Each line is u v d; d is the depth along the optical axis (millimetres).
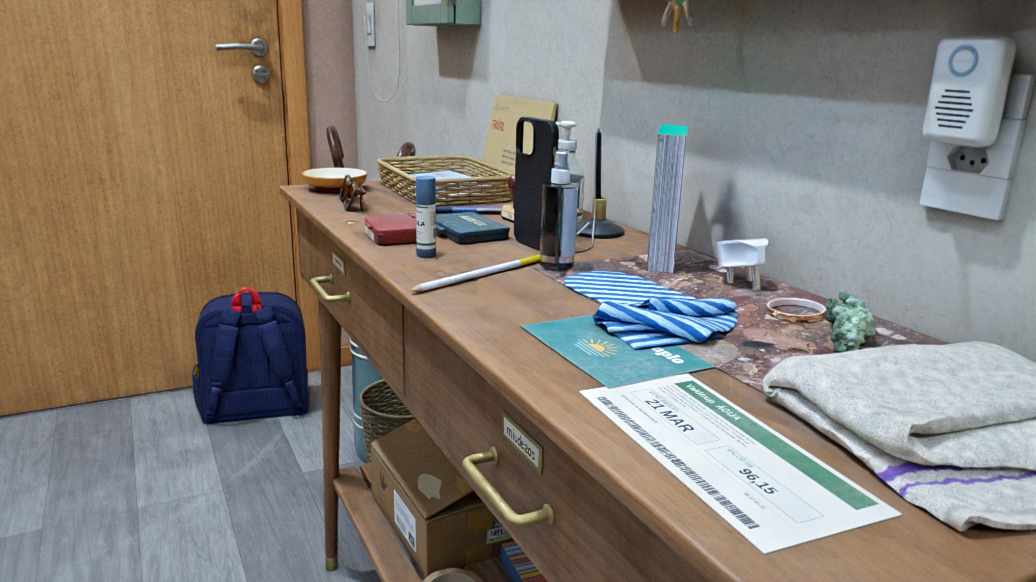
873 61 749
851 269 800
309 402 2334
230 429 2158
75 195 2105
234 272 2359
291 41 2229
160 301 2285
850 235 797
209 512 1777
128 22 2046
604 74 1161
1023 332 651
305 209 1200
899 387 529
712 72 952
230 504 1810
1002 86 615
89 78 2042
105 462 1972
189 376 2387
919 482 455
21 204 2053
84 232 2141
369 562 1622
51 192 2077
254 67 2220
